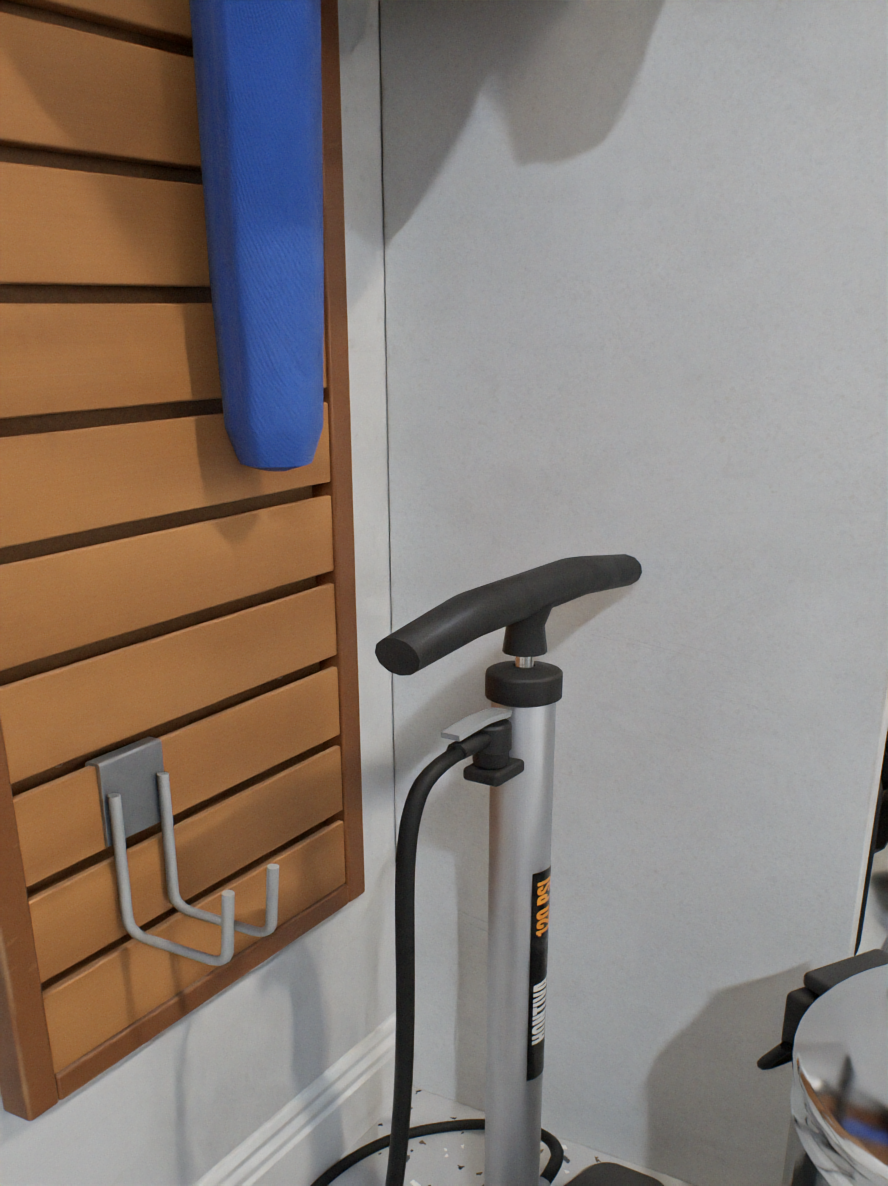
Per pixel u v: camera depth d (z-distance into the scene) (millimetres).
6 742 618
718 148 716
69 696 649
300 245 637
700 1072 944
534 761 732
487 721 693
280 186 622
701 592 813
